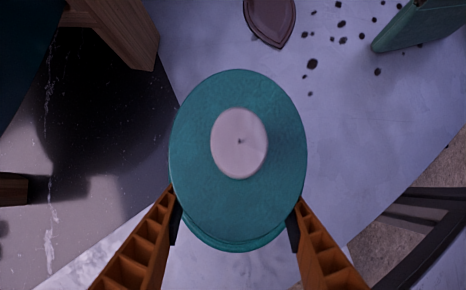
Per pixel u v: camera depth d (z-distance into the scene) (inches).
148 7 9.20
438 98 8.78
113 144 8.87
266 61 8.98
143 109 8.92
